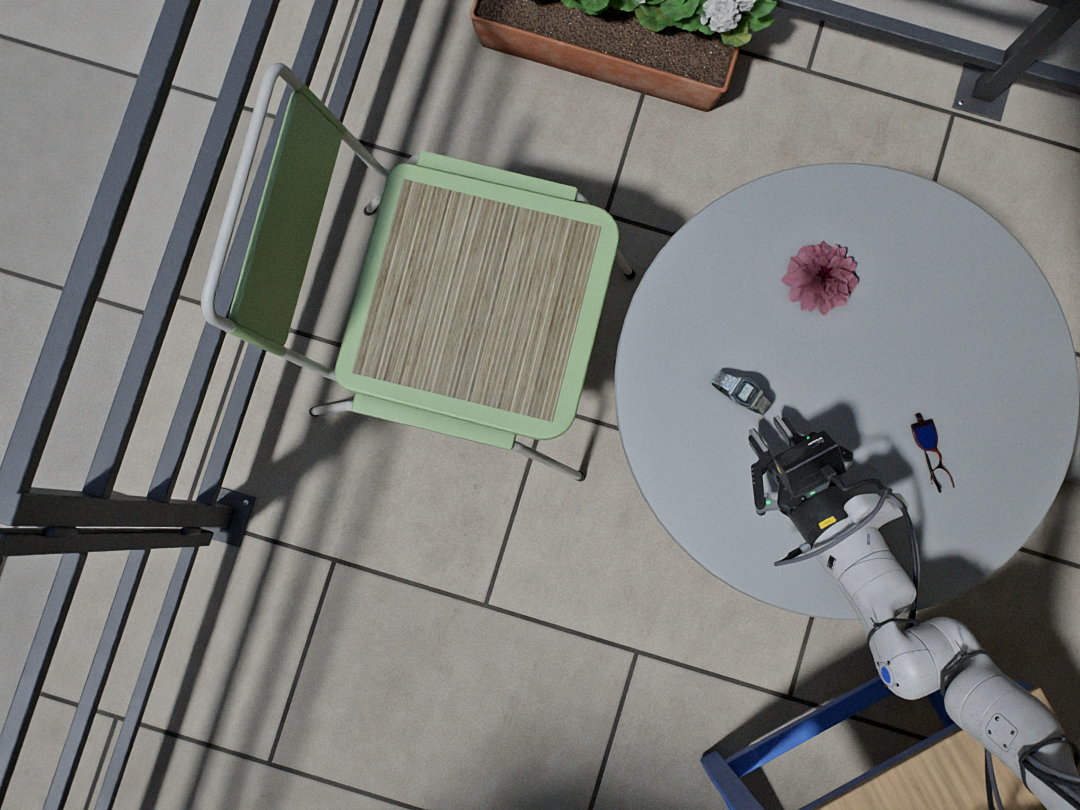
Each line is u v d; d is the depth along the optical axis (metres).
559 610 2.192
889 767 1.597
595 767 2.165
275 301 1.557
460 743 2.167
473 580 2.196
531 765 2.164
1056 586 2.204
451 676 2.178
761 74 2.294
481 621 2.189
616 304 2.248
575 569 2.199
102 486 1.539
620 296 2.250
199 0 1.368
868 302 1.495
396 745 2.166
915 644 1.205
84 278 1.312
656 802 2.160
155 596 2.188
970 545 1.467
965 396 1.485
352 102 2.282
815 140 2.282
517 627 2.188
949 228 1.505
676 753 2.168
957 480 1.474
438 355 1.765
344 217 2.260
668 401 1.481
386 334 1.767
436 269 1.777
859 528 1.249
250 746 2.163
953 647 1.206
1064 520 2.216
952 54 2.155
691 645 2.188
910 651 1.199
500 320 1.771
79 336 1.322
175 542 1.915
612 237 1.785
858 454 1.476
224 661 2.178
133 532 1.708
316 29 1.865
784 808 2.161
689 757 2.168
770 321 1.492
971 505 1.471
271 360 2.232
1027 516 1.471
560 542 2.204
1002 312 1.495
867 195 1.508
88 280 1.312
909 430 1.480
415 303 1.772
